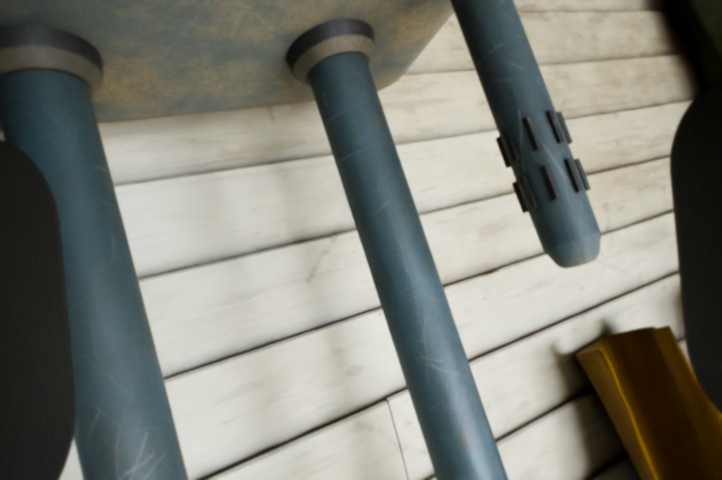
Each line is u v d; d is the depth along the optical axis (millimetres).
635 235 602
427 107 518
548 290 524
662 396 511
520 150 228
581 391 513
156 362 217
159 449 201
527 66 228
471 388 262
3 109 214
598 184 597
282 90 334
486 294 485
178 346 360
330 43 275
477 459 252
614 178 612
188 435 347
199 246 385
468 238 495
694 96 750
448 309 271
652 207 639
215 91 308
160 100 298
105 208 218
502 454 446
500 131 237
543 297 519
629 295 569
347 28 276
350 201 281
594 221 221
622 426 467
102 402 195
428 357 258
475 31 236
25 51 210
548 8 655
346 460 387
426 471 418
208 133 410
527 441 461
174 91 293
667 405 508
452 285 470
